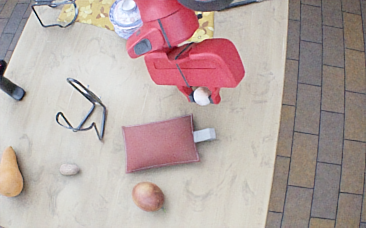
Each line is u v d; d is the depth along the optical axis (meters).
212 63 0.525
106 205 0.625
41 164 0.674
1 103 0.746
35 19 0.826
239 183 0.606
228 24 0.730
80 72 0.740
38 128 0.706
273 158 0.613
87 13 0.800
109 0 0.805
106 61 0.740
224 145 0.635
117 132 0.675
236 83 0.522
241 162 0.619
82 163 0.662
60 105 0.718
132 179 0.637
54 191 0.649
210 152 0.634
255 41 0.706
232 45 0.517
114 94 0.707
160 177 0.631
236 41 0.712
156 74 0.628
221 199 0.600
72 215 0.626
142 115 0.681
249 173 0.610
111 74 0.726
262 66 0.682
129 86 0.709
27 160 0.682
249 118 0.647
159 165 0.621
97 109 0.700
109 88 0.714
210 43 0.527
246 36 0.713
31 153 0.687
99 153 0.665
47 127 0.703
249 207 0.588
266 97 0.657
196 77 0.566
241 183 0.605
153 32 0.505
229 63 0.506
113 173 0.646
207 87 0.616
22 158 0.686
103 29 0.774
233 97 0.667
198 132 0.632
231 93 0.671
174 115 0.671
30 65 0.772
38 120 0.713
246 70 0.684
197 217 0.595
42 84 0.745
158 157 0.611
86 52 0.758
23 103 0.735
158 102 0.686
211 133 0.625
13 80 0.765
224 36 0.720
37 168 0.672
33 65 0.770
